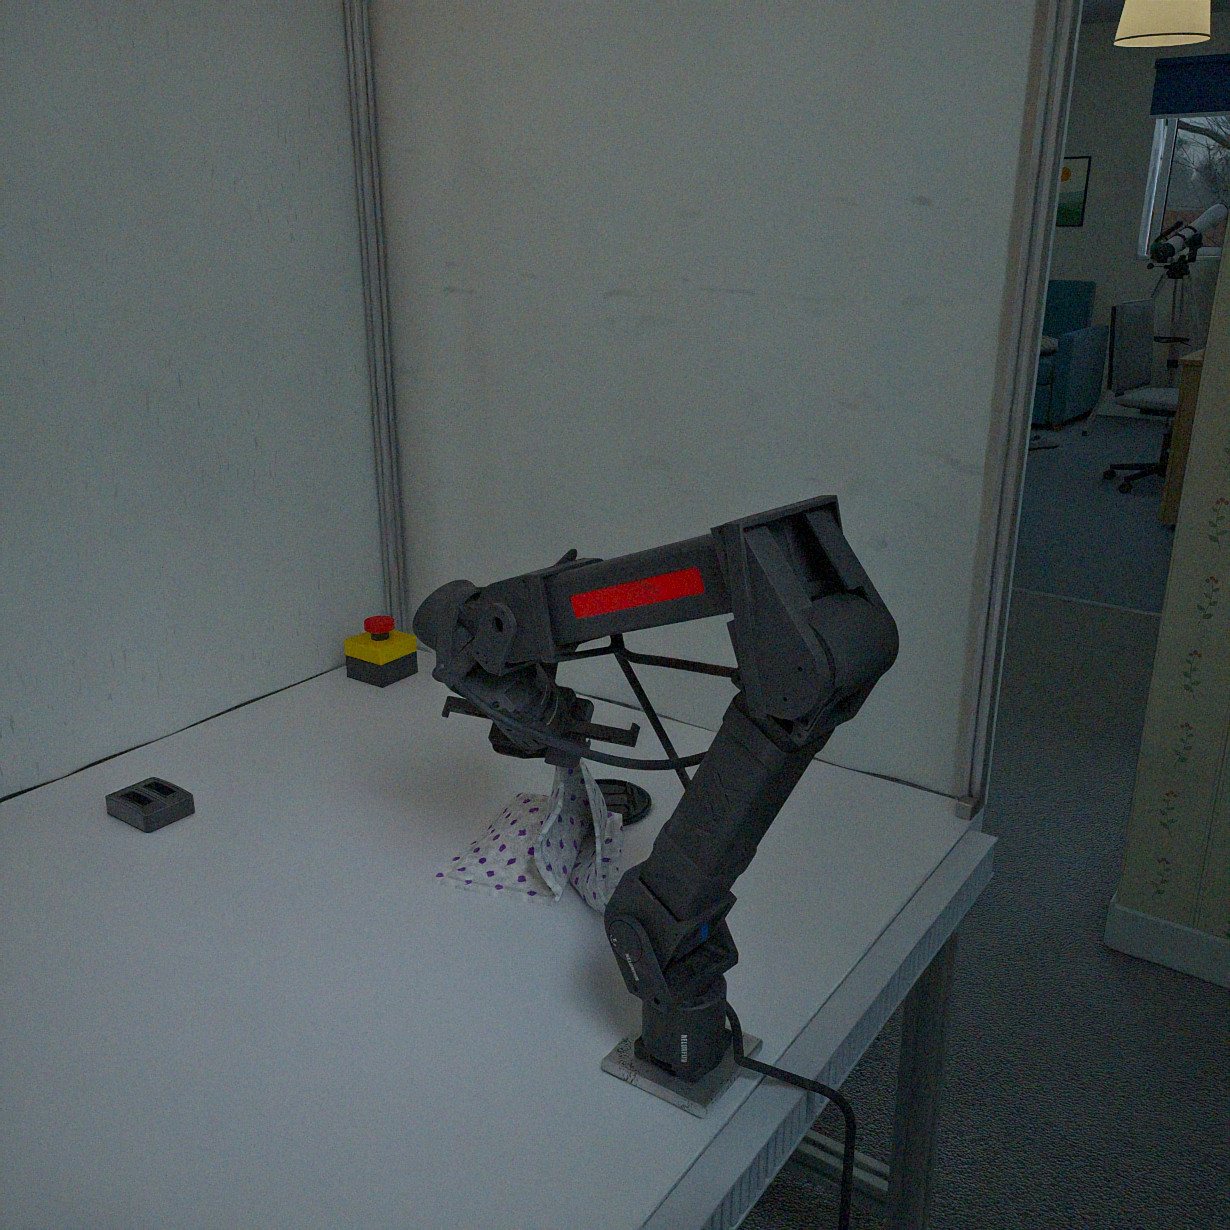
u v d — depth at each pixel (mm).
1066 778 2891
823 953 1000
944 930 1096
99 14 1191
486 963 985
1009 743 3078
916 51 1088
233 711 1477
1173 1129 1796
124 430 1290
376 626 1549
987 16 1048
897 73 1101
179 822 1211
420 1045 889
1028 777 2894
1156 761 2091
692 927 800
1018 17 1033
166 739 1399
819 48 1139
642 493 1399
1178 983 2131
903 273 1149
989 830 2647
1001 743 3078
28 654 1248
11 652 1236
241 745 1384
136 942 1014
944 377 1156
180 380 1341
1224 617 1962
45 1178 771
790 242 1207
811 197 1183
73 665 1297
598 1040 895
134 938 1020
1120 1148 1759
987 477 1156
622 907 830
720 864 765
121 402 1281
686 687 1432
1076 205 7749
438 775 1311
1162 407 5604
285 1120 818
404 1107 829
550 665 980
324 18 1414
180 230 1309
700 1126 812
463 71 1384
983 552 1179
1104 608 4123
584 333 1382
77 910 1060
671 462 1361
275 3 1350
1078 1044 1974
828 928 1035
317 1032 904
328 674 1594
